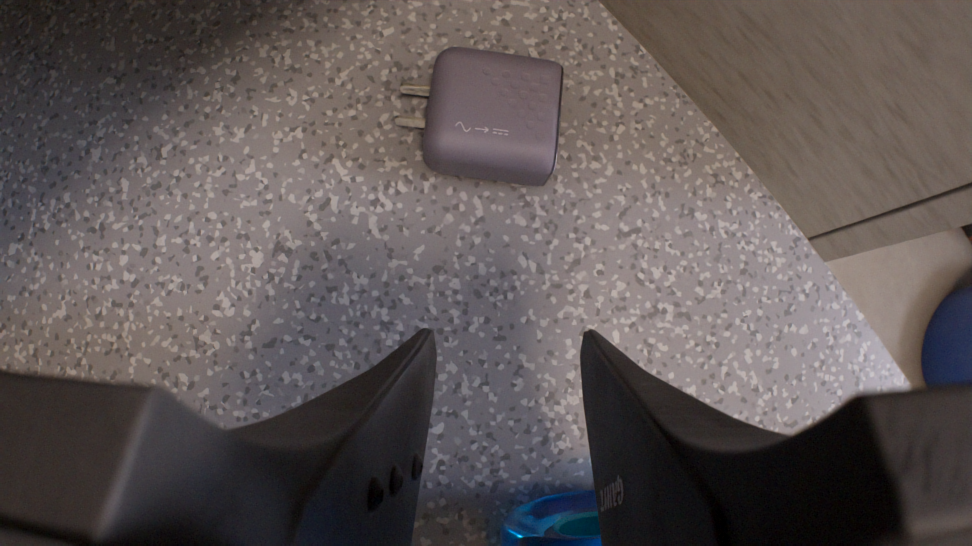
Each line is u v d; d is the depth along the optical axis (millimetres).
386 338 213
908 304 1236
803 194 309
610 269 226
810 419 226
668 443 77
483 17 235
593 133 232
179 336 205
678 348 224
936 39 179
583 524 193
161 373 203
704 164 236
